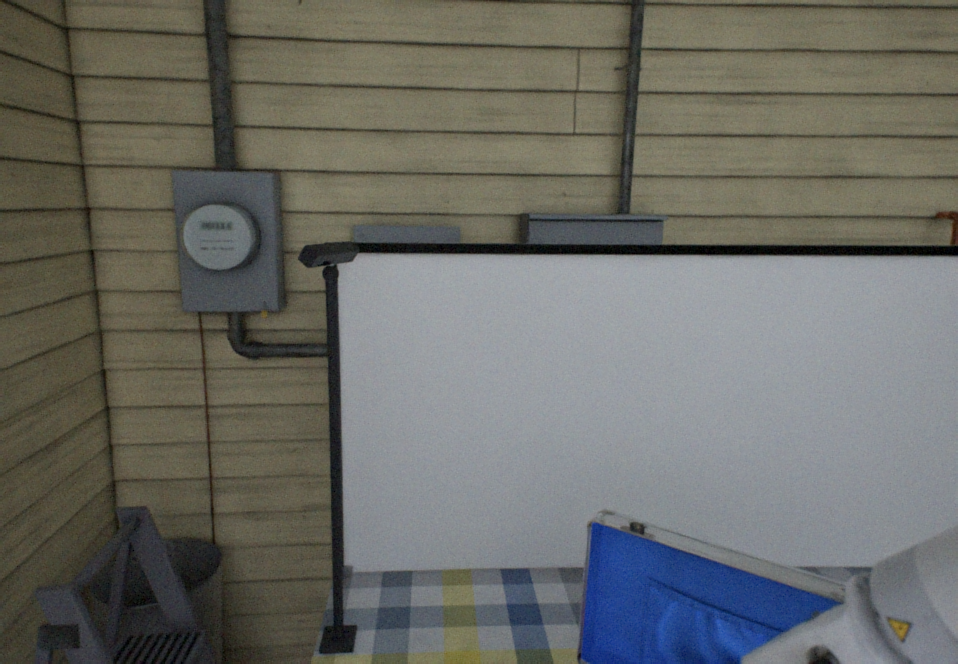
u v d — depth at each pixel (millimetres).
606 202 1861
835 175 1885
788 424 1368
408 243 1231
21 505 1504
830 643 419
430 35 1743
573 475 1364
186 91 1738
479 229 1856
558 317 1296
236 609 2030
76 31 1697
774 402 1357
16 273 1489
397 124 1781
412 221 1841
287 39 1731
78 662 1253
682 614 818
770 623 770
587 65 1788
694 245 1263
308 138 1780
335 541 1121
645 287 1294
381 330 1280
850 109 1859
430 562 1384
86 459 1775
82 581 1289
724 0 1774
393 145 1796
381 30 1733
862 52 1834
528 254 1268
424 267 1261
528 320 1293
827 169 1882
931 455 1399
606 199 1860
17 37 1496
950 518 1430
